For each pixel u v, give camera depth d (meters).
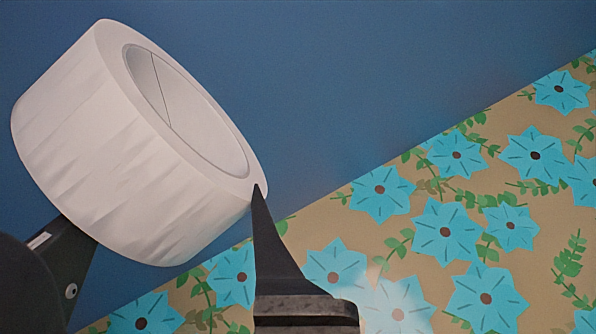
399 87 0.455
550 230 0.577
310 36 0.313
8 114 0.232
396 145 0.591
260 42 0.290
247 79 0.314
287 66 0.326
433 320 0.522
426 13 0.370
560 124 0.659
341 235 0.573
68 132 0.154
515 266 0.554
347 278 0.546
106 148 0.152
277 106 0.362
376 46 0.369
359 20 0.329
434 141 0.644
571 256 0.560
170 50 0.255
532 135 0.649
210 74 0.289
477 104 0.636
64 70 0.162
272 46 0.300
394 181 0.612
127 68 0.168
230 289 0.539
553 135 0.649
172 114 0.239
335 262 0.556
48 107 0.159
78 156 0.153
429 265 0.554
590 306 0.530
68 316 0.170
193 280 0.544
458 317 0.524
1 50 0.203
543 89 0.691
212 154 0.238
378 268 0.552
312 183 0.538
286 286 0.128
